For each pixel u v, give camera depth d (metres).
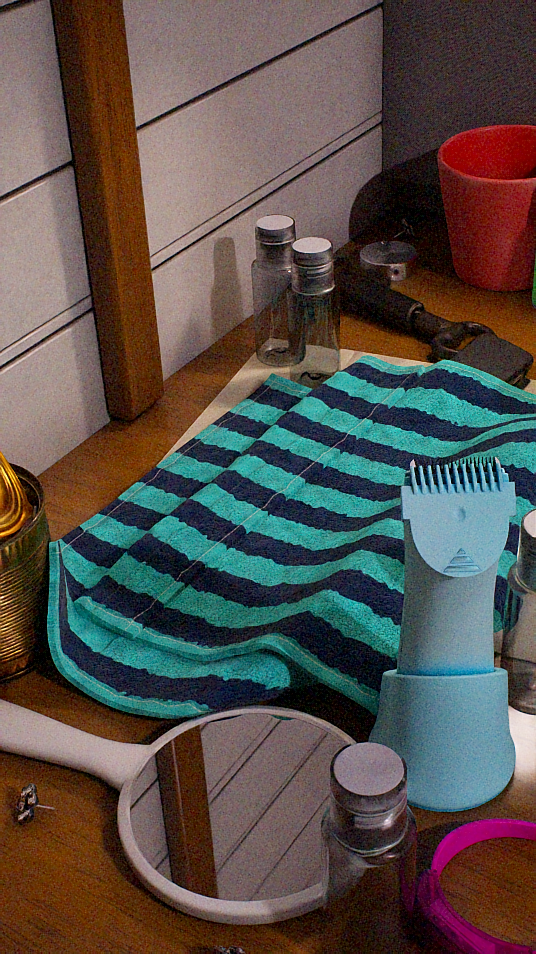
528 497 0.663
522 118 0.958
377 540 0.646
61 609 0.624
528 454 0.676
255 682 0.585
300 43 0.890
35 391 0.748
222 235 0.872
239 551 0.684
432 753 0.527
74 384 0.778
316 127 0.940
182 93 0.789
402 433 0.771
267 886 0.501
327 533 0.693
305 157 0.939
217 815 0.532
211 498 0.713
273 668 0.587
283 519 0.706
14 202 0.688
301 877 0.504
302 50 0.895
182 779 0.549
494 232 0.906
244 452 0.756
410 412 0.782
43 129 0.691
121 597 0.653
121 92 0.708
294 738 0.566
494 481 0.472
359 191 1.027
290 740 0.565
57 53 0.684
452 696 0.510
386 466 0.745
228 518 0.702
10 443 0.741
